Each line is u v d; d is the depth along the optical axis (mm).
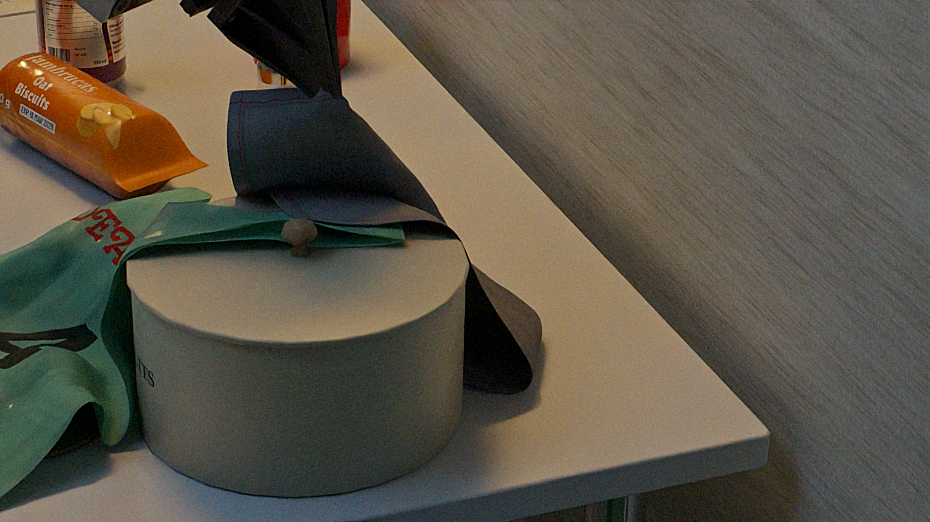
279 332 1121
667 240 1414
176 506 1150
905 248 1137
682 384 1312
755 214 1291
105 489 1159
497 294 1284
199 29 1782
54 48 1615
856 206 1178
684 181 1376
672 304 1423
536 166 1611
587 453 1231
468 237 1471
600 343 1350
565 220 1508
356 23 1823
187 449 1165
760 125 1267
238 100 1225
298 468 1155
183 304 1139
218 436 1150
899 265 1145
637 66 1415
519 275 1426
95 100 1472
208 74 1696
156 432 1181
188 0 1172
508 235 1479
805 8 1195
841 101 1175
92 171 1459
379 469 1177
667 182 1400
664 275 1427
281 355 1120
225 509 1151
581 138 1522
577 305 1394
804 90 1211
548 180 1593
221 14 1188
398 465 1186
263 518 1146
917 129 1107
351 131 1224
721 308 1355
